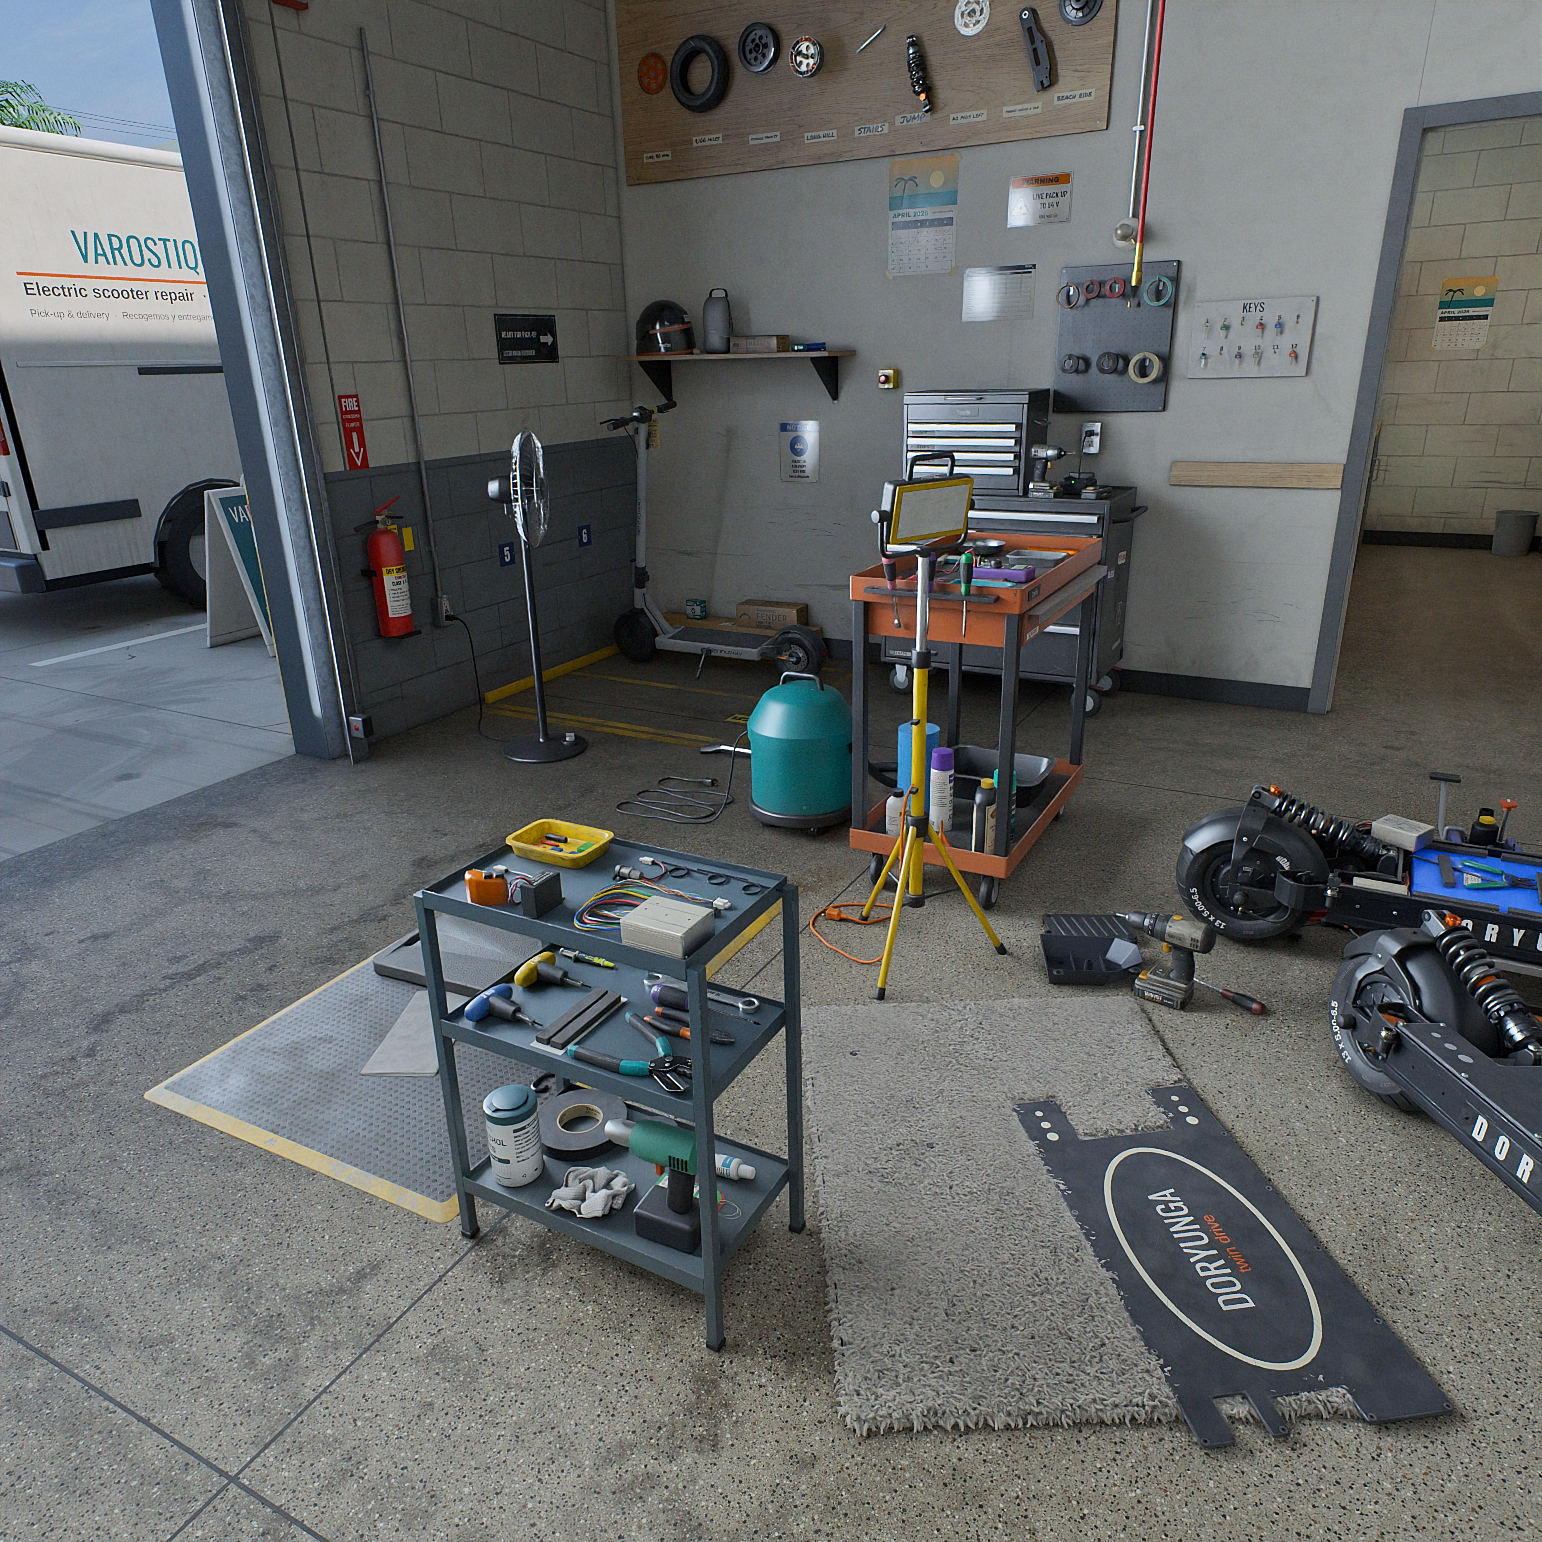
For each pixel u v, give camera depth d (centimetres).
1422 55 373.4
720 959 279.1
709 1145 158.3
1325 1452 154.3
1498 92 367.3
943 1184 201.1
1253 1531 144.5
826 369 495.8
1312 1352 166.9
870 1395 161.4
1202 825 274.2
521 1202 183.7
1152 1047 238.5
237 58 345.7
